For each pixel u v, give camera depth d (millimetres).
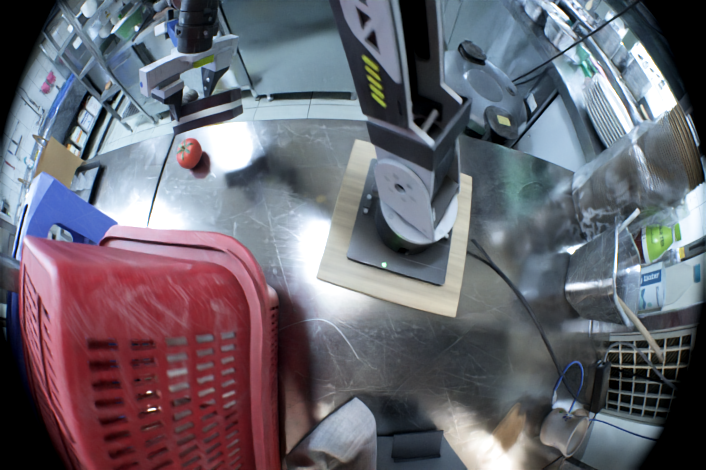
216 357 120
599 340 270
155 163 382
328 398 281
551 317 298
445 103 154
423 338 302
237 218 347
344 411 268
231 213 349
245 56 985
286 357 296
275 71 1114
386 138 156
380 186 216
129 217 351
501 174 366
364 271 310
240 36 854
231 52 270
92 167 393
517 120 600
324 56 1027
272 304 262
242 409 136
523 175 367
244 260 180
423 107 169
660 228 120
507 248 332
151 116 1338
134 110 1228
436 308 296
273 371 257
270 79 1170
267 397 157
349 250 302
